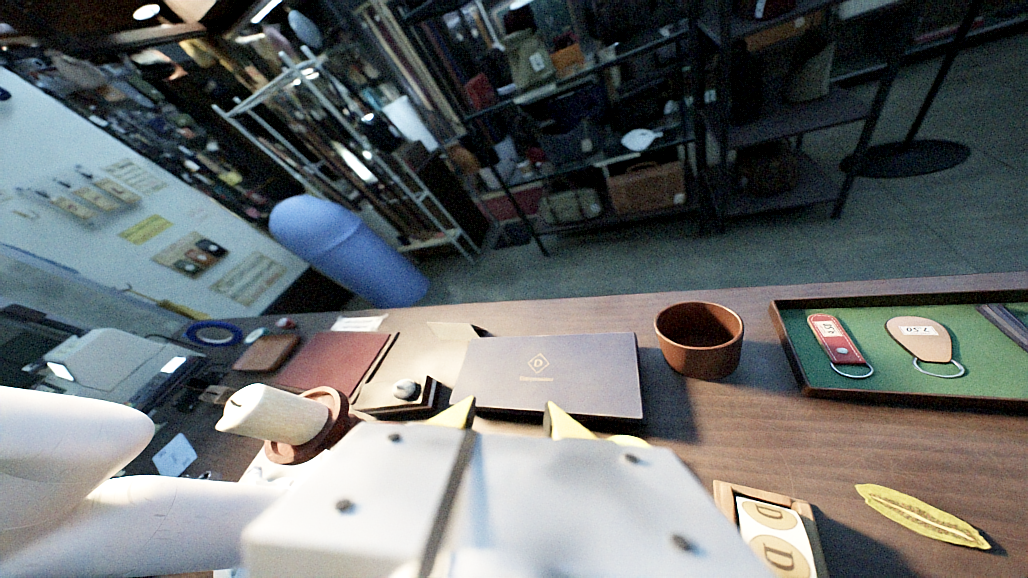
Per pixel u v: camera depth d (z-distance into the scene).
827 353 0.317
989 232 1.122
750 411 0.314
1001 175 1.258
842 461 0.264
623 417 0.319
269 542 0.085
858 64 2.100
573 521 0.095
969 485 0.230
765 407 0.312
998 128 1.422
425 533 0.082
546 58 1.180
